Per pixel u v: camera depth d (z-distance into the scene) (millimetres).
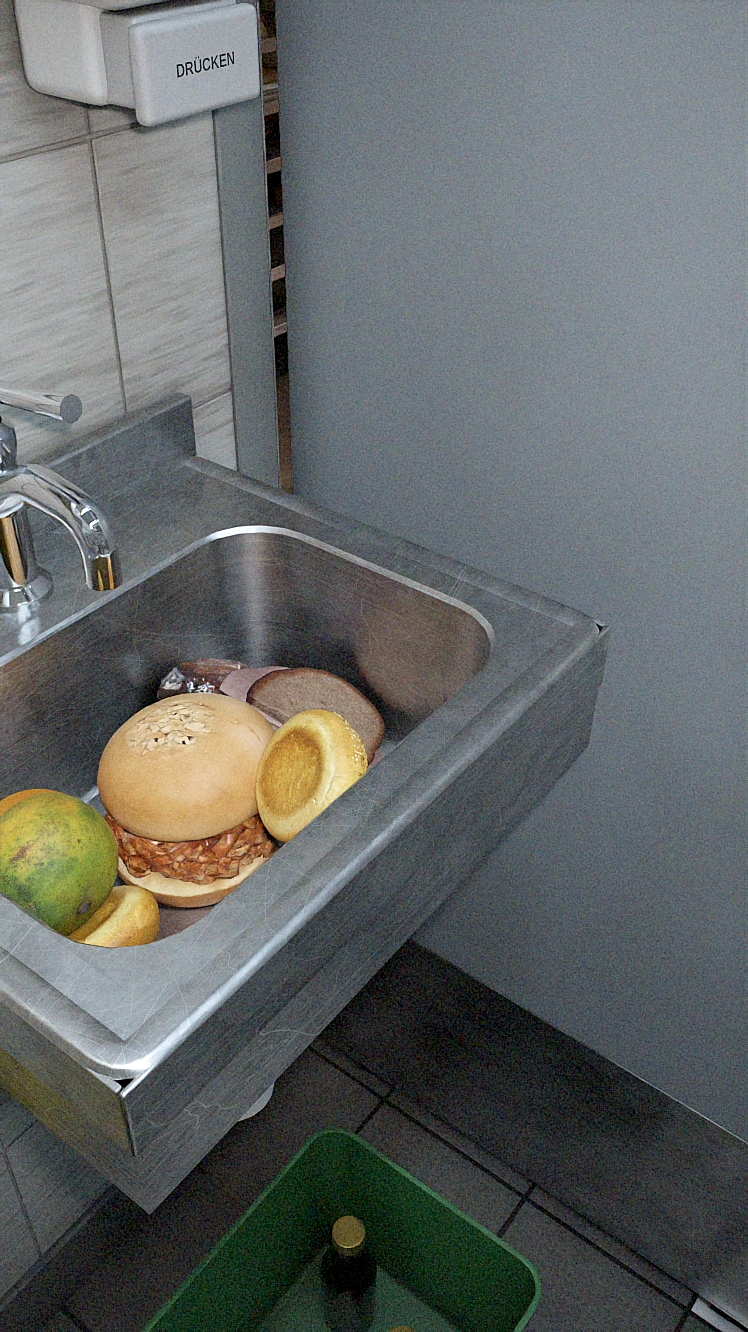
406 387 868
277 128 2983
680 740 873
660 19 631
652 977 1027
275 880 545
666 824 925
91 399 786
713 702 837
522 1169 1330
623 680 879
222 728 663
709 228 671
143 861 677
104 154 718
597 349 754
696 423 737
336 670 817
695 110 643
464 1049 1278
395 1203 1173
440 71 725
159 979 501
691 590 801
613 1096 1150
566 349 768
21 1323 1176
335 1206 1244
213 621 811
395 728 805
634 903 994
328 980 578
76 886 592
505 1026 1206
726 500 750
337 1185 1223
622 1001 1070
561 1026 1148
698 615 808
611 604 850
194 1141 528
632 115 666
